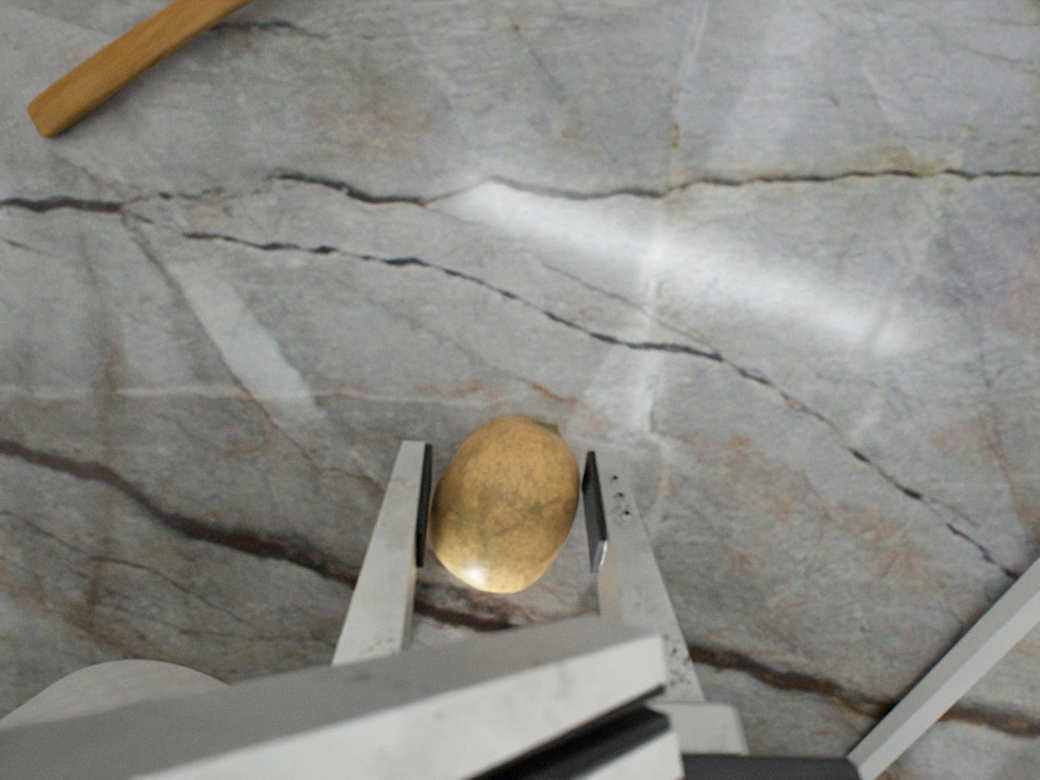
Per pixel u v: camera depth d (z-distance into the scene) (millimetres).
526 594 242
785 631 235
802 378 227
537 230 230
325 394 241
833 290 223
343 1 228
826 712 237
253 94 233
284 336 240
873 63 216
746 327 227
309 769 70
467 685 81
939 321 222
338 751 72
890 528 229
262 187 236
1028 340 220
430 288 234
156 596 254
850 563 231
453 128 229
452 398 237
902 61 215
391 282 235
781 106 219
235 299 241
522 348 234
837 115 218
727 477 232
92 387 248
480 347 235
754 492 232
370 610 161
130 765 65
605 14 221
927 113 216
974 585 228
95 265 244
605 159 226
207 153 237
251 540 249
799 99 219
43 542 256
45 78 239
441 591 244
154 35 221
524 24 224
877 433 227
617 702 91
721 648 238
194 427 246
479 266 232
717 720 142
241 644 253
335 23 229
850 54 216
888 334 223
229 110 235
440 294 234
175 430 247
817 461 229
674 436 232
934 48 214
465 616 244
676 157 224
